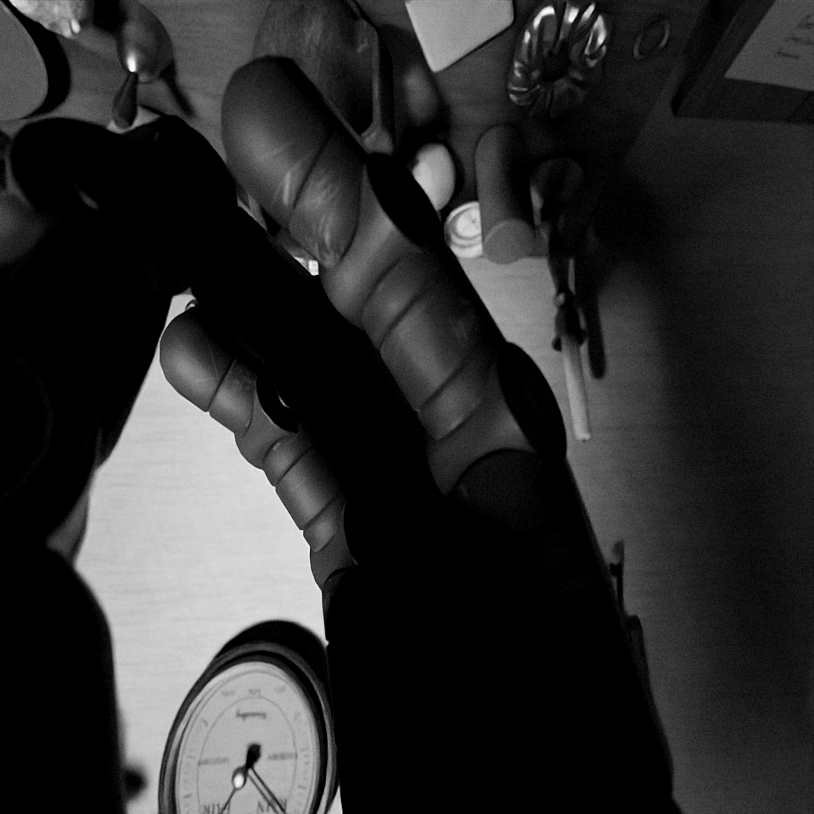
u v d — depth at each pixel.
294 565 0.553
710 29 0.530
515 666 0.063
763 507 0.622
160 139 0.082
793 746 0.532
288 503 0.115
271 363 0.098
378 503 0.098
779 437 0.657
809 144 0.854
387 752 0.094
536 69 0.423
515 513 0.068
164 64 0.409
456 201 0.586
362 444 0.093
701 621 0.568
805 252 0.770
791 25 0.480
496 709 0.079
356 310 0.083
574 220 0.626
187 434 0.594
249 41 0.407
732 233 0.771
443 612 0.083
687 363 0.684
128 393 0.065
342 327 0.096
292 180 0.070
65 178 0.064
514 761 0.063
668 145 0.825
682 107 0.560
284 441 0.112
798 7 0.465
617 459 0.628
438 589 0.085
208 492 0.573
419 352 0.076
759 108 0.565
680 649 0.556
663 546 0.595
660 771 0.055
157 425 0.595
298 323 0.092
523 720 0.061
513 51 0.424
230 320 0.091
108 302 0.061
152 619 0.524
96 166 0.067
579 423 0.469
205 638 0.522
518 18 0.399
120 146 0.073
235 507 0.570
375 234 0.074
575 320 0.498
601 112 0.483
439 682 0.078
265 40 0.332
